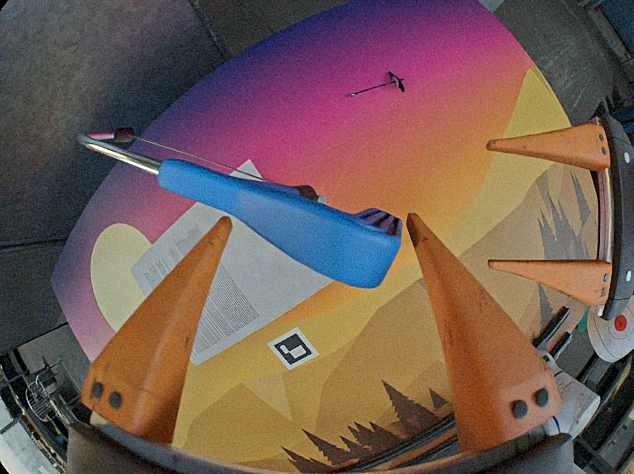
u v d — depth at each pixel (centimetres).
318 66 44.6
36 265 50.6
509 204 46.7
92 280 47.9
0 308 29.8
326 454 51.6
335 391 49.6
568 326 49.5
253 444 51.3
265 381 49.4
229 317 48.3
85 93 29.0
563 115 44.5
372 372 49.3
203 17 35.5
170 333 5.1
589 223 47.0
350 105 45.3
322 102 45.3
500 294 48.2
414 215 9.3
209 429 51.0
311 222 7.3
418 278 47.8
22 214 30.4
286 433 50.8
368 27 43.7
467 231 47.1
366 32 43.8
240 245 47.2
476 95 44.8
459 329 5.1
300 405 50.0
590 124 6.0
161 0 23.8
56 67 16.2
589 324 14.7
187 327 6.0
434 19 43.1
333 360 49.0
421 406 50.3
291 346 48.7
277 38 43.9
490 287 48.1
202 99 45.0
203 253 7.6
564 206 46.7
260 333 48.5
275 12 108.8
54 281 48.1
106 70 29.3
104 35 20.9
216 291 47.9
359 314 48.3
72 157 39.6
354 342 48.7
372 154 46.1
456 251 47.4
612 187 6.0
